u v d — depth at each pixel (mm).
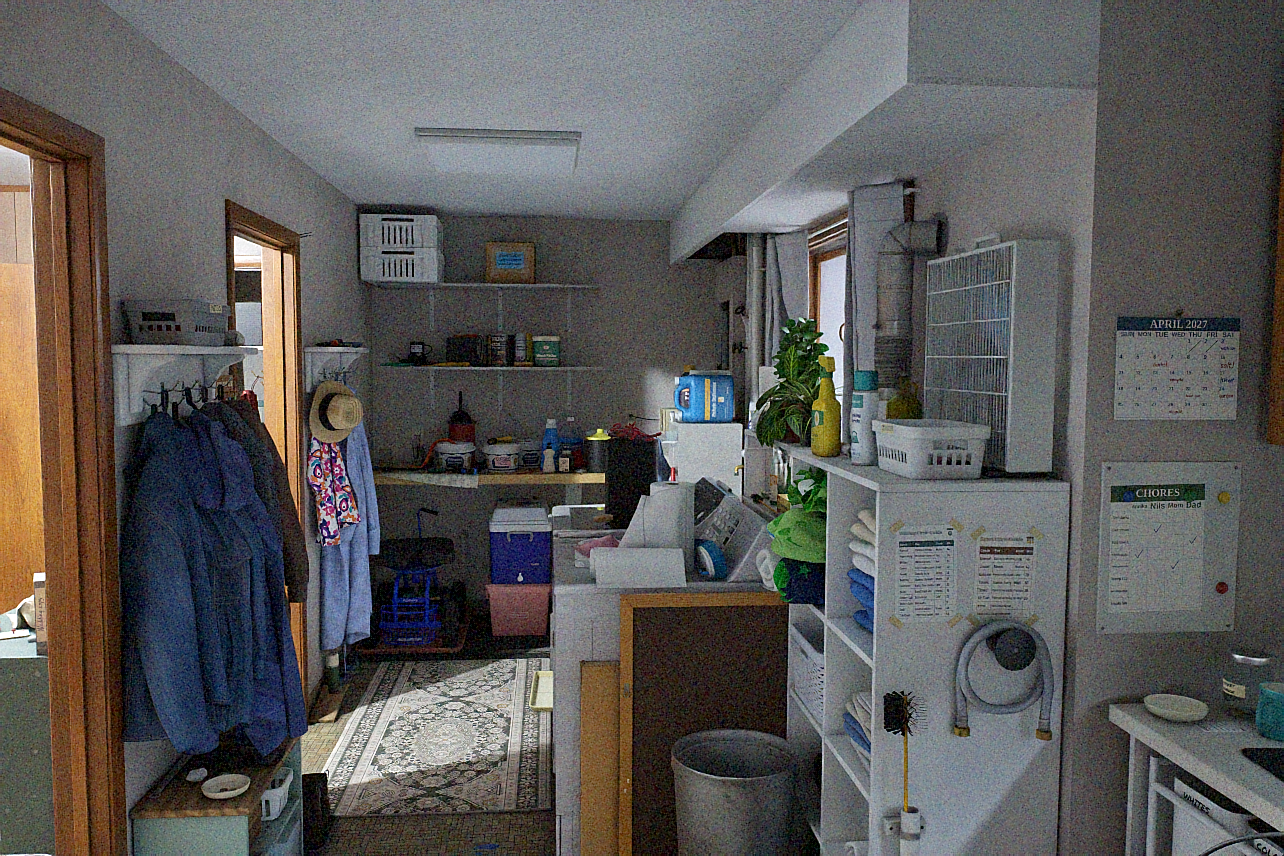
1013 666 2150
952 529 2202
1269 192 2171
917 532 2196
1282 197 2108
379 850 3258
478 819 3480
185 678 2447
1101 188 2136
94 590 2386
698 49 2742
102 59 2397
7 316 4990
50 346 2337
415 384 6087
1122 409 2168
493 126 3671
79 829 2413
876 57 2273
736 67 2909
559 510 4250
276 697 2757
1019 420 2235
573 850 3091
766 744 2960
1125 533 2189
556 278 6117
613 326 6170
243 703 2641
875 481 2217
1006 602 2226
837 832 2643
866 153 2794
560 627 3036
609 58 2829
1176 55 2130
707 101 3297
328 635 4639
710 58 2823
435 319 6070
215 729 2710
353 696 4731
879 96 2253
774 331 4608
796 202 3678
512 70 2953
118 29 2487
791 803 2740
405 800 3615
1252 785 1755
